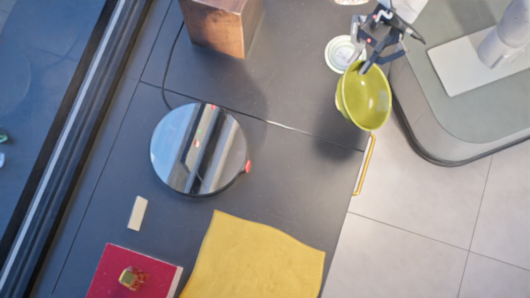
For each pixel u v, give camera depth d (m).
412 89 1.762
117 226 1.344
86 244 1.336
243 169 1.341
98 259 1.327
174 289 1.290
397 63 1.805
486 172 1.923
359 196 1.910
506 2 1.744
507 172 1.922
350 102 1.243
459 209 1.895
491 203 1.898
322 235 1.332
